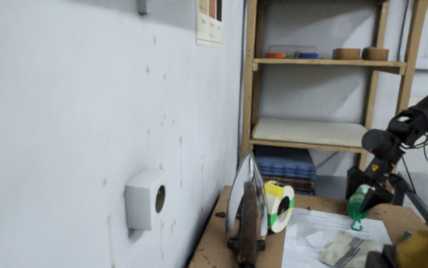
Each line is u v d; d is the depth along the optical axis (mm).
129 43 381
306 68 1800
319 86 1809
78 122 296
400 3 1616
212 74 836
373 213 894
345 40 1718
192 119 675
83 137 305
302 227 813
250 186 634
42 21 243
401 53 1657
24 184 237
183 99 603
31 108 239
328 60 1280
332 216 872
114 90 355
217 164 1002
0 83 211
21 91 228
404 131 782
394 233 795
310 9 1718
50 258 271
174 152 574
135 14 391
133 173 417
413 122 778
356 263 631
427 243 236
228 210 718
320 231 797
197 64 684
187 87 623
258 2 1723
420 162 1790
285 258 689
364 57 1333
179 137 596
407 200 1860
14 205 230
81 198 310
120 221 392
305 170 1455
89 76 308
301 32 1758
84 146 308
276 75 1847
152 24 442
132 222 406
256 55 1796
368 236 778
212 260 678
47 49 250
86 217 320
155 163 488
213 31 808
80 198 308
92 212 330
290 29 1767
